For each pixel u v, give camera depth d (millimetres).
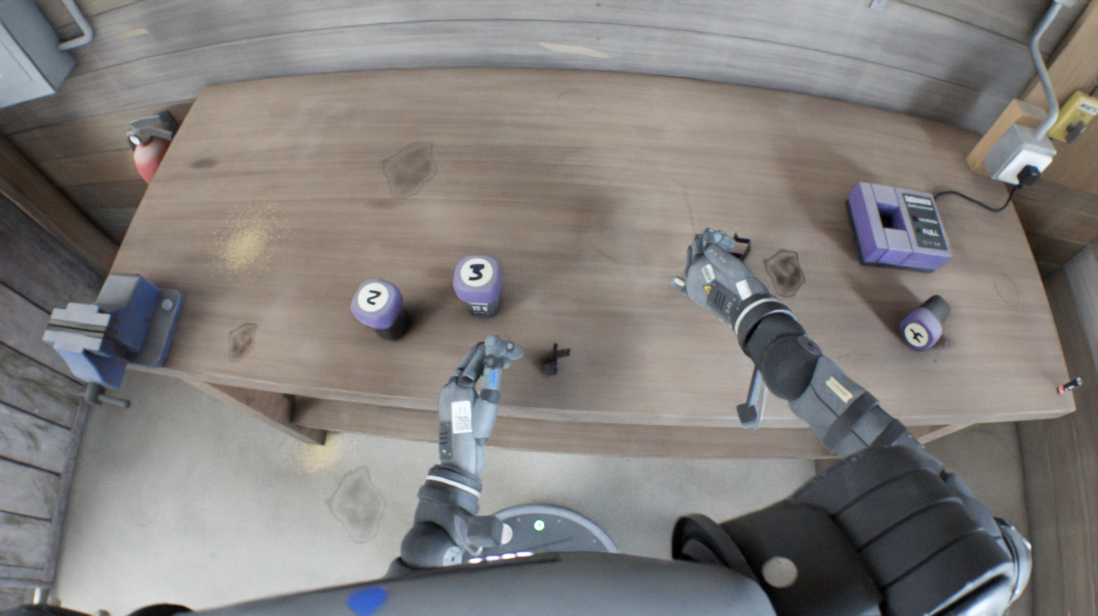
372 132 838
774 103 860
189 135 867
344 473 1437
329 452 1464
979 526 139
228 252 740
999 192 780
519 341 668
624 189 771
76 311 559
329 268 722
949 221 747
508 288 701
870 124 844
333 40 853
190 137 864
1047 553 1123
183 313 694
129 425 1486
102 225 1485
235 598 1256
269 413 1156
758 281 529
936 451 1401
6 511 1076
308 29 827
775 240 729
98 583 1232
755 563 147
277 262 729
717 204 758
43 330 1294
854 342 655
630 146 810
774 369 451
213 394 997
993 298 680
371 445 1474
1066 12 548
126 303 620
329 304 696
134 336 636
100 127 1031
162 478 1410
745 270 536
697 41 814
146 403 1523
